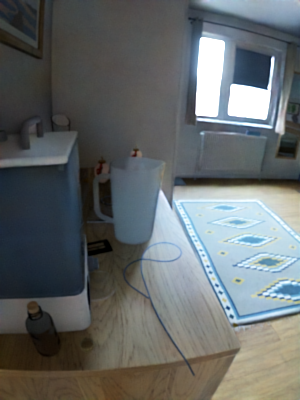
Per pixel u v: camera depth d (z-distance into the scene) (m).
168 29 0.974
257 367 1.058
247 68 3.193
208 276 1.718
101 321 0.374
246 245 2.109
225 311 1.416
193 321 0.387
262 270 1.792
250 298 1.518
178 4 0.925
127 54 0.995
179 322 0.384
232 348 0.337
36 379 0.285
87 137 1.129
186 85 3.103
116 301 0.418
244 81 3.275
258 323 1.326
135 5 0.897
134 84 1.063
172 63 1.050
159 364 0.312
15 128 0.638
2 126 0.546
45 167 0.235
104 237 0.604
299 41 3.042
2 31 0.434
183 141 3.453
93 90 1.038
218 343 0.346
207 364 0.343
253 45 3.075
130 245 0.582
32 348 0.307
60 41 0.907
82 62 0.971
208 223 2.444
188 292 0.451
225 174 3.815
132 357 0.318
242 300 1.502
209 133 3.342
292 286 1.619
